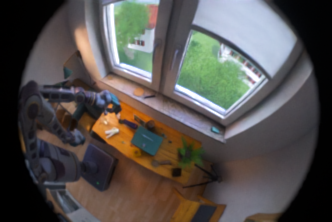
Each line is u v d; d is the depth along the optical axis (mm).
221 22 236
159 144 825
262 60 250
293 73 133
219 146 897
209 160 1511
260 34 166
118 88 825
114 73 914
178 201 1163
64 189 542
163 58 564
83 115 1097
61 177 241
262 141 506
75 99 330
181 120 776
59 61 450
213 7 192
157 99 834
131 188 1165
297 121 177
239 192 625
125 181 1204
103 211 755
